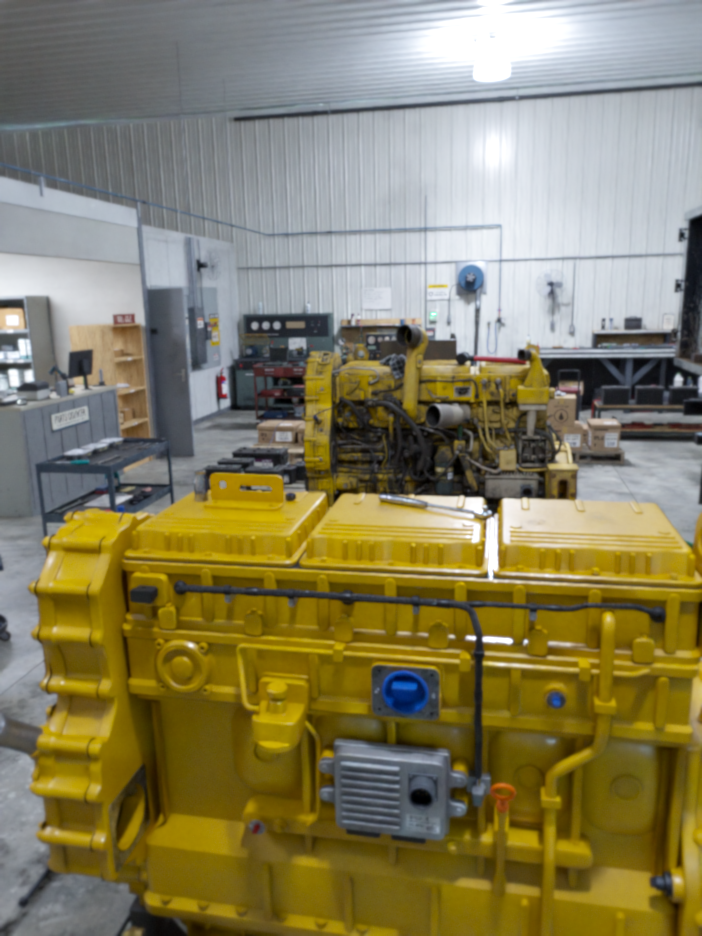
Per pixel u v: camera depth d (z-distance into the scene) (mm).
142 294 8512
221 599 1601
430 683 1490
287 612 1576
